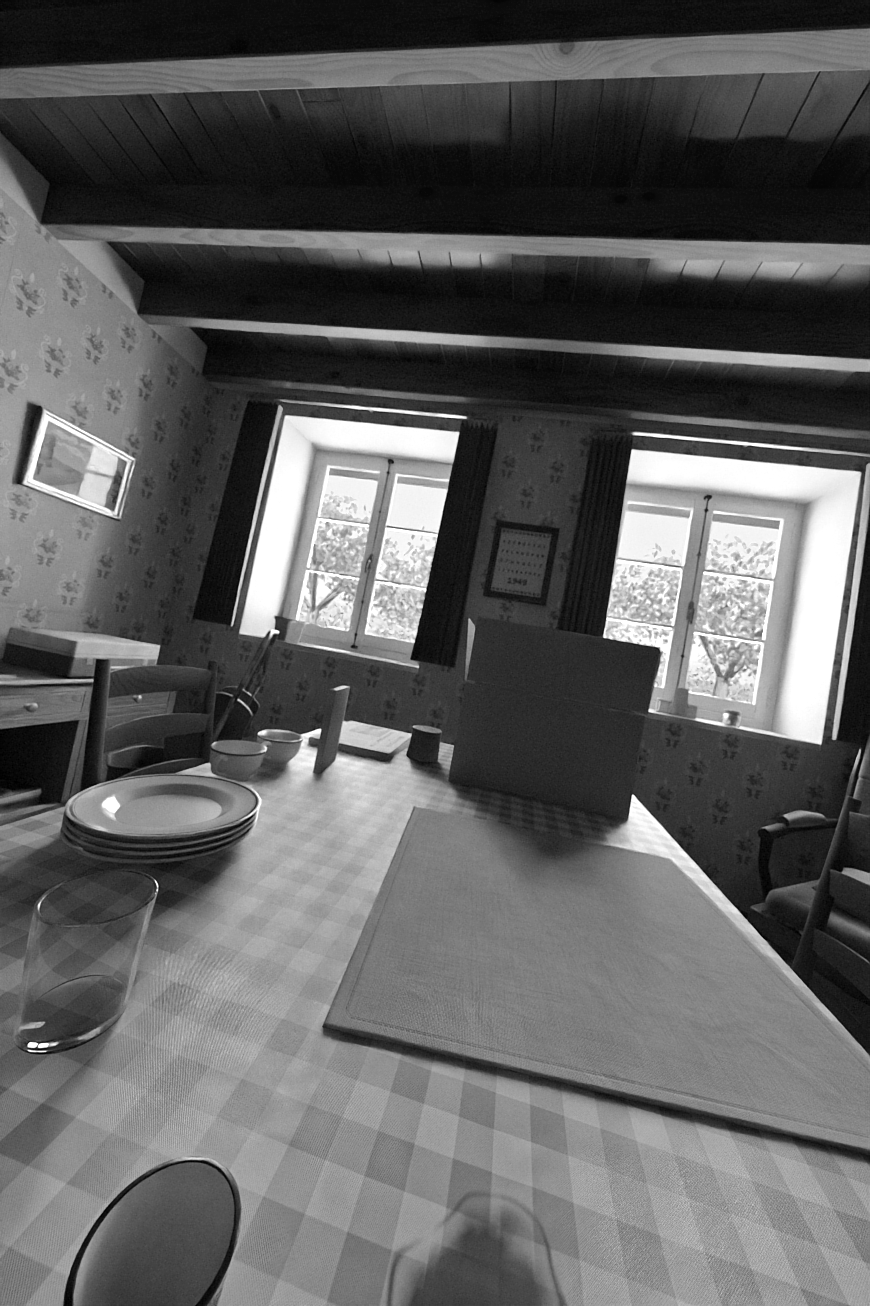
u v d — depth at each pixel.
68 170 1.592
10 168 1.544
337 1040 0.297
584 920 0.498
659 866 0.695
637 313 1.715
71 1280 0.138
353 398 2.479
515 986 0.375
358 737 1.143
